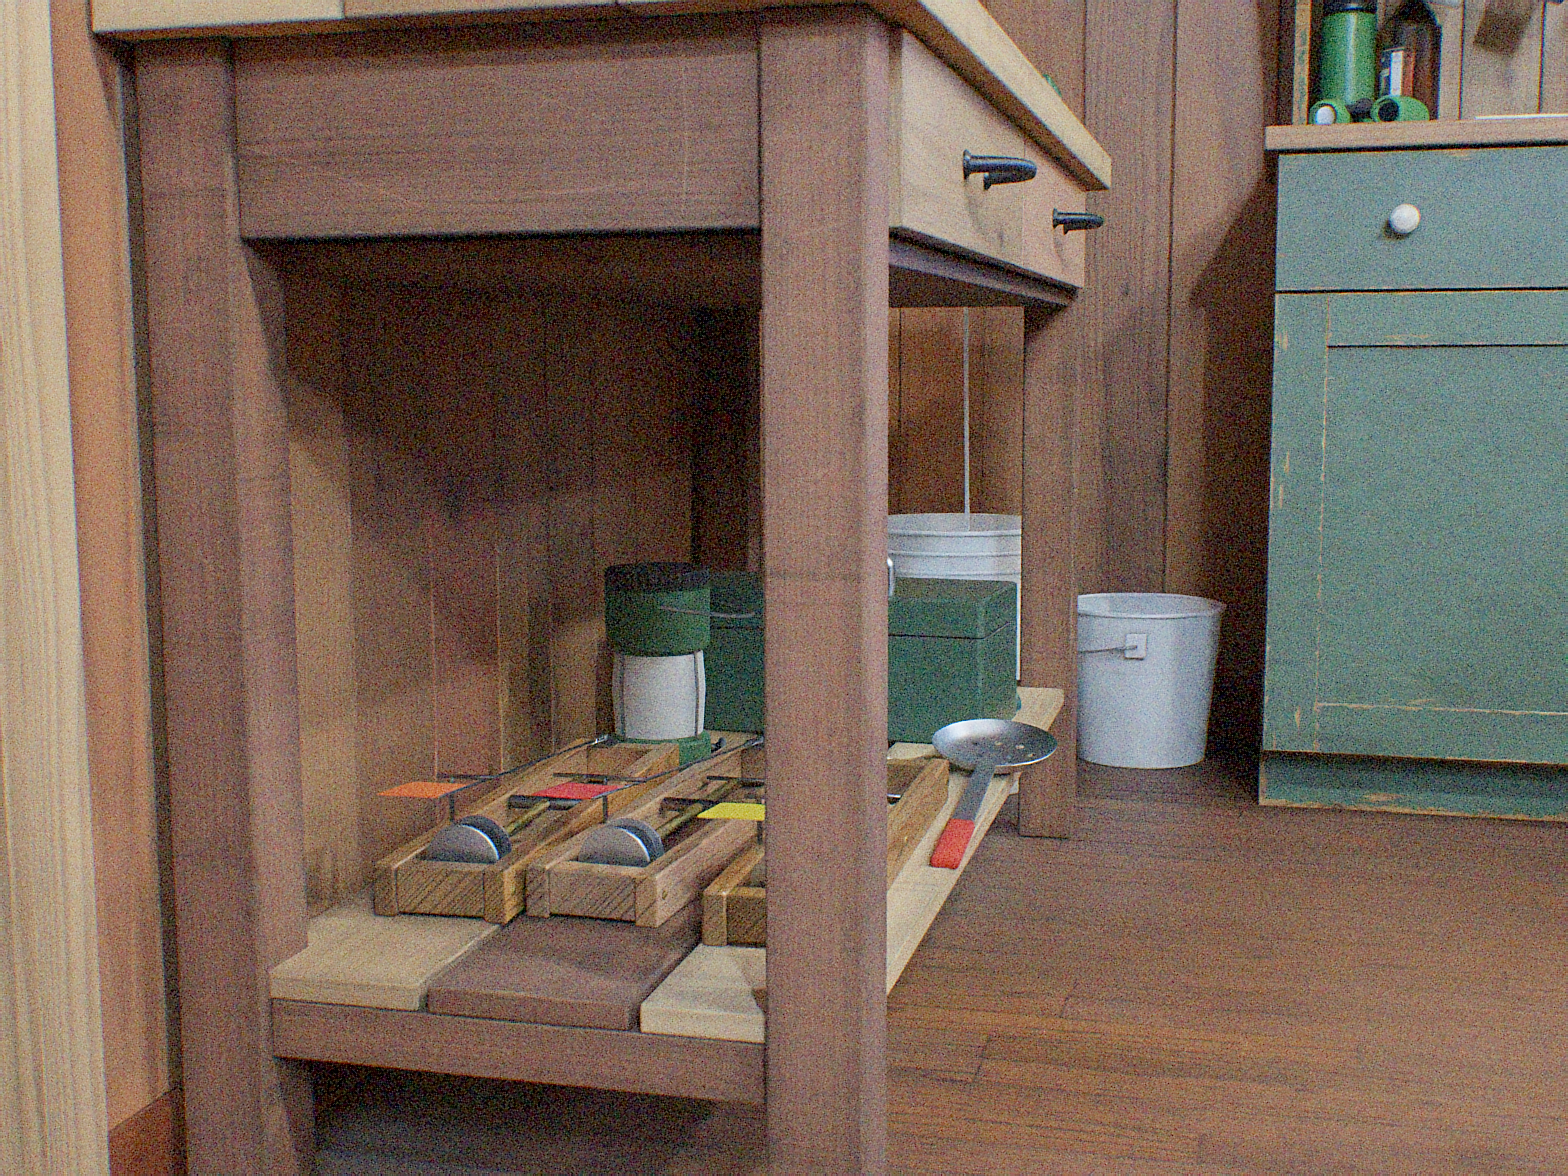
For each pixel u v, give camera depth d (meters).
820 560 1.104
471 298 1.714
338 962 1.263
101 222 1.172
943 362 2.939
